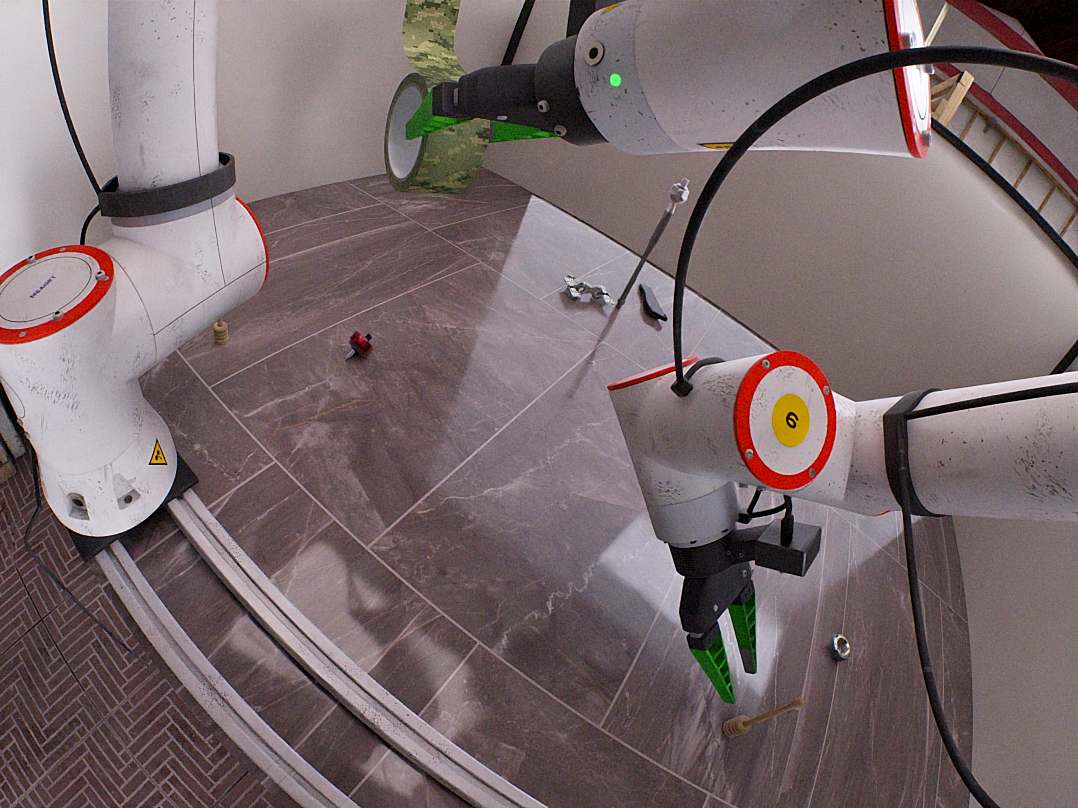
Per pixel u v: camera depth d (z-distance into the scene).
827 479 0.278
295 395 0.551
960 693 0.566
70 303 0.219
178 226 0.292
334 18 0.662
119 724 0.750
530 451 0.626
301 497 0.466
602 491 0.621
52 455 0.255
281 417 0.522
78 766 0.618
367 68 0.817
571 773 0.368
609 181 1.191
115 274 0.261
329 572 0.425
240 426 0.492
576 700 0.421
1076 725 0.315
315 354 0.607
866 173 0.856
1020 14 1.424
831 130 0.131
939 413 0.205
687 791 0.380
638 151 0.209
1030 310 0.751
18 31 0.236
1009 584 0.644
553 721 0.400
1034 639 0.503
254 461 0.471
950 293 0.865
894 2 0.082
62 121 0.382
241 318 0.602
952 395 0.215
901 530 0.826
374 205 0.953
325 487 0.485
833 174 0.900
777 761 0.424
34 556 0.285
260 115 0.696
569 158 1.211
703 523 0.363
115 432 0.292
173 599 0.343
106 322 0.249
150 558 0.356
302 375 0.575
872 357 1.046
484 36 1.003
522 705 0.402
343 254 0.788
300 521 0.448
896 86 0.099
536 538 0.538
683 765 0.399
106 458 0.292
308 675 0.354
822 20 0.101
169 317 0.308
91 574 0.951
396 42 0.821
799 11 0.105
